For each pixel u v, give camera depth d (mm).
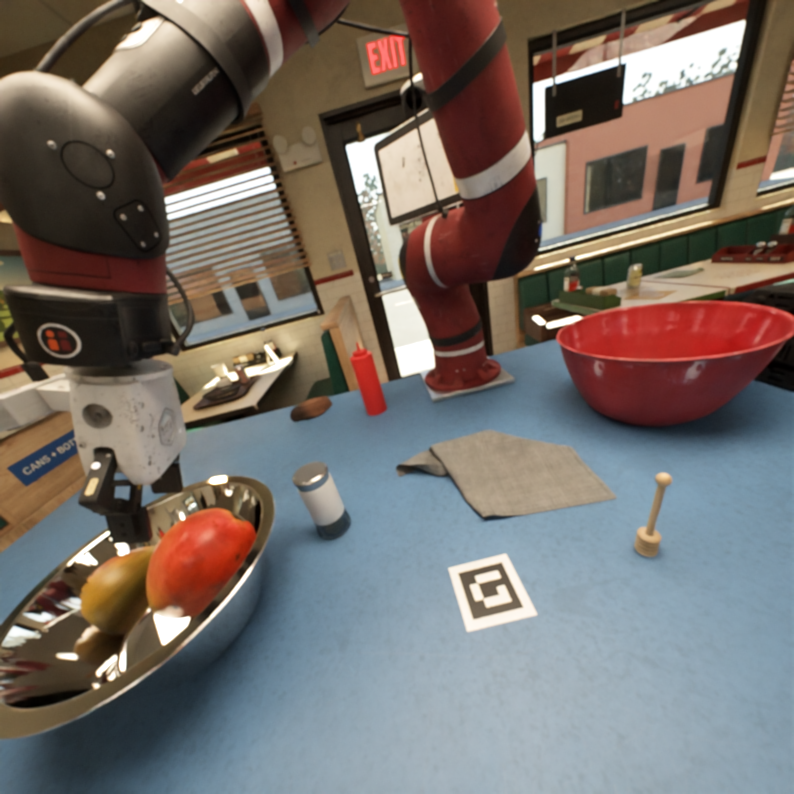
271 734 281
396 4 1686
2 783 299
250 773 262
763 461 405
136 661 373
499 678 277
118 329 222
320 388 2444
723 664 250
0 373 1527
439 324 744
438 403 771
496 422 635
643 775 213
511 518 422
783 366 515
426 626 329
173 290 2236
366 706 282
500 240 495
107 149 204
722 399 431
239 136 1864
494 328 2556
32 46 1669
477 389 771
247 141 1948
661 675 254
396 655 312
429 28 321
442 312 726
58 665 323
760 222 2207
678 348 574
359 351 737
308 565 436
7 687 274
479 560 380
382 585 382
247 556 326
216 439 914
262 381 1959
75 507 756
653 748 222
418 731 260
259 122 1889
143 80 296
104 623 386
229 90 340
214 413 1631
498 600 334
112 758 295
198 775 269
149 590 362
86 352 215
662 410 454
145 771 280
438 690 280
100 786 279
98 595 397
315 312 2450
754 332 471
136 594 427
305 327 2454
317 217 2117
